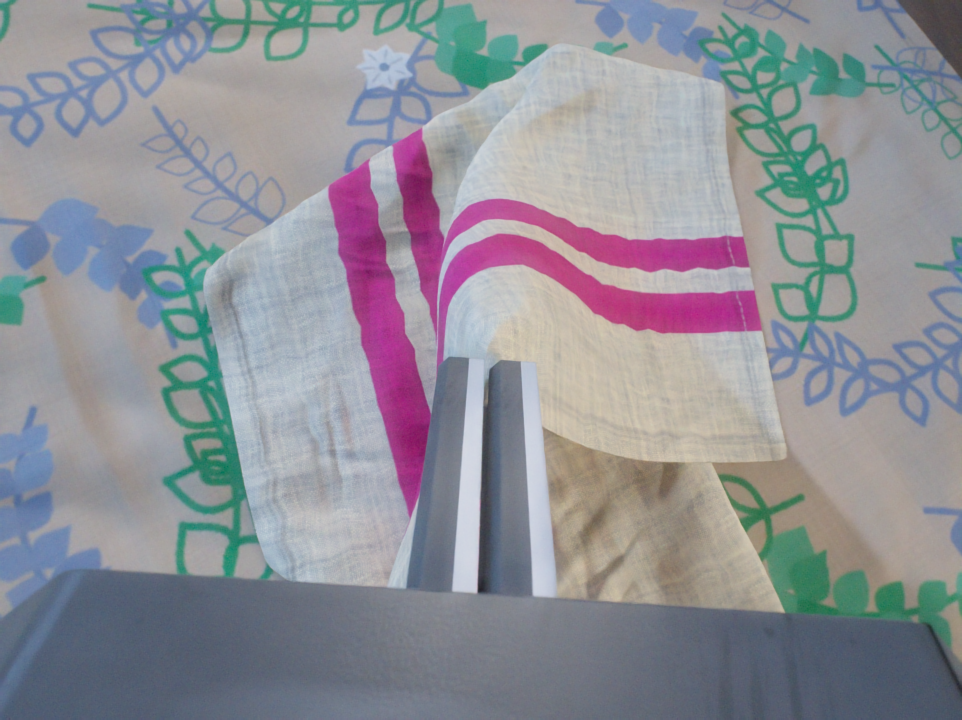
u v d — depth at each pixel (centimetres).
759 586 20.5
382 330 22.7
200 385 21.8
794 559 22.0
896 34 29.1
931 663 6.3
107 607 6.3
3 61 24.6
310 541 20.2
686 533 21.1
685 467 21.5
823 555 22.1
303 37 26.2
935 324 25.1
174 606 6.3
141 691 5.7
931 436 23.8
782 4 29.0
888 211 26.4
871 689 6.1
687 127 26.0
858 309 25.0
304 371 22.1
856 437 23.5
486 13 27.4
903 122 27.8
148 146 24.2
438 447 10.1
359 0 27.0
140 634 6.1
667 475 21.5
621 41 27.6
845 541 22.4
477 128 24.9
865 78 28.3
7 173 23.3
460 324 15.2
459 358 12.4
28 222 22.9
